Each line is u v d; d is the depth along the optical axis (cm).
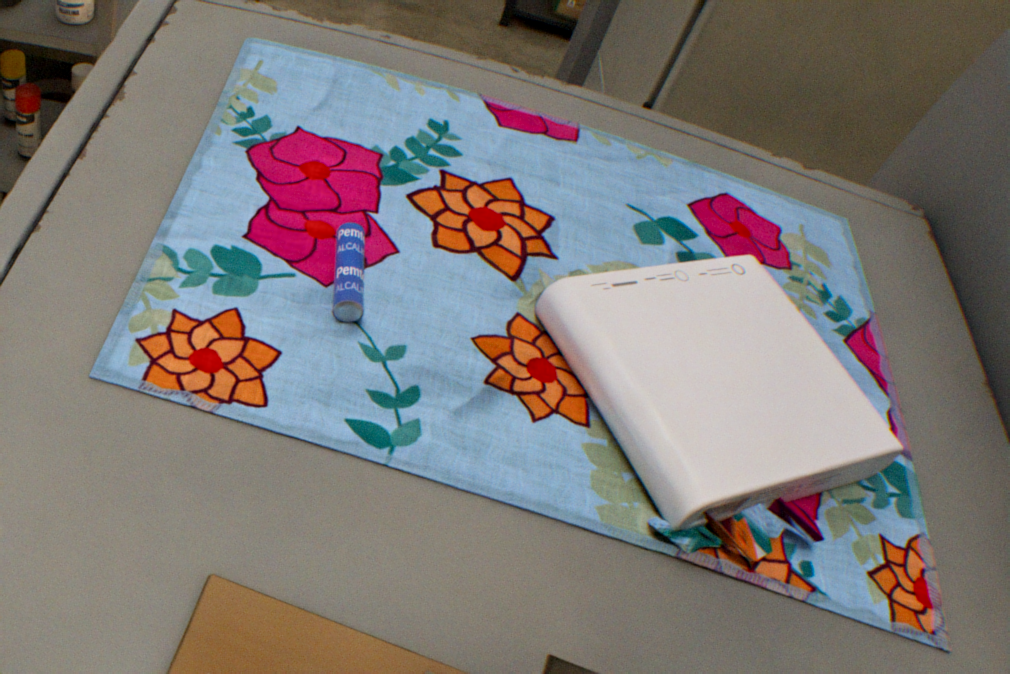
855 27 117.2
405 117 37.2
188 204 33.7
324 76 38.8
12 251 32.9
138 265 32.0
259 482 26.9
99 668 23.8
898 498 26.3
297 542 25.8
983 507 26.2
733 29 126.5
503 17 375.2
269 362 29.4
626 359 27.0
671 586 24.8
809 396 26.2
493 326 30.3
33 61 314.2
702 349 27.3
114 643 24.2
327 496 26.7
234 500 26.6
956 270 33.1
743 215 34.4
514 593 24.8
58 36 184.5
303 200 33.9
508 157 35.8
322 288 31.3
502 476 26.9
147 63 39.4
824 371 26.9
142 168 35.1
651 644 23.8
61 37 184.3
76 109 37.8
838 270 32.7
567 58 208.3
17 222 33.8
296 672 23.4
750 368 26.9
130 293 31.1
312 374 29.1
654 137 37.5
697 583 24.9
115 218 33.4
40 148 36.4
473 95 38.4
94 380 29.1
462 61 40.2
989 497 26.4
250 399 28.5
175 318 30.4
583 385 28.4
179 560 25.5
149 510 26.4
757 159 37.1
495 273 31.8
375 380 29.0
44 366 29.4
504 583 25.0
